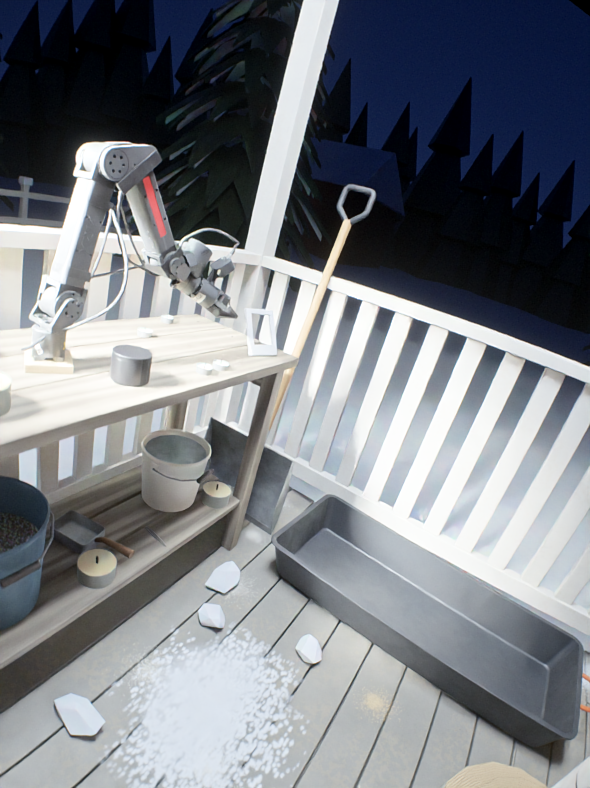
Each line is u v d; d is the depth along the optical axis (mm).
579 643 1262
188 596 1286
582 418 1261
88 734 836
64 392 726
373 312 1532
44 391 711
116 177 709
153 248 876
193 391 888
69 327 758
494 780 615
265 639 1217
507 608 1388
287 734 978
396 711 1095
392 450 1614
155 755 861
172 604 1245
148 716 945
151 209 815
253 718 995
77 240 721
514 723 1040
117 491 1303
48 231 940
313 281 1596
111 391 775
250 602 1326
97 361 880
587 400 1243
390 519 1671
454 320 1375
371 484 1691
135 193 786
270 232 1653
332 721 1062
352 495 1735
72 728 842
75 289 762
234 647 1168
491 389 1386
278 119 1508
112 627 1123
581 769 433
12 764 751
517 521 1432
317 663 1184
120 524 1182
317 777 898
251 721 988
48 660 986
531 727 1008
